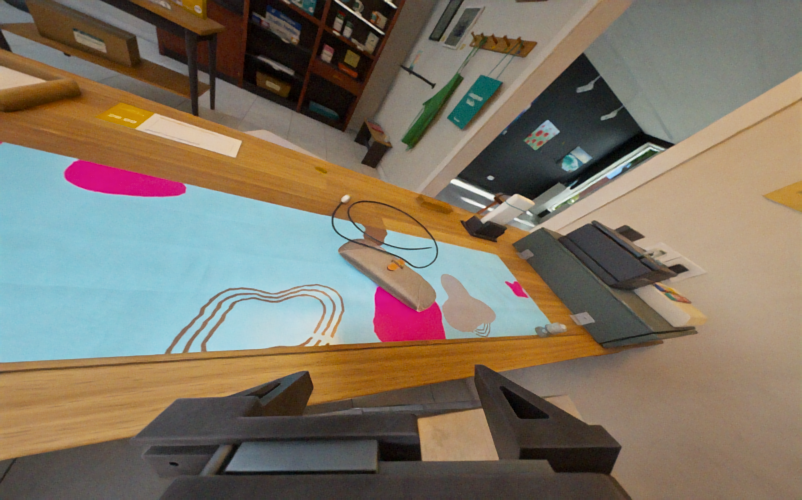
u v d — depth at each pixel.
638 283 0.556
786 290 0.607
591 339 0.526
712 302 0.699
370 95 3.532
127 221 0.232
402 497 0.051
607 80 3.790
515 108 1.565
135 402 0.152
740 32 1.826
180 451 0.073
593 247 0.576
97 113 0.320
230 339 0.200
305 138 2.795
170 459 0.073
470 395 1.289
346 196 0.450
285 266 0.281
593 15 1.195
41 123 0.268
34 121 0.266
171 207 0.267
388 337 0.276
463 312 0.375
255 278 0.251
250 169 0.390
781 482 0.563
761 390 0.607
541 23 1.426
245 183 0.359
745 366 0.633
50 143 0.255
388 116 3.243
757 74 2.075
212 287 0.224
